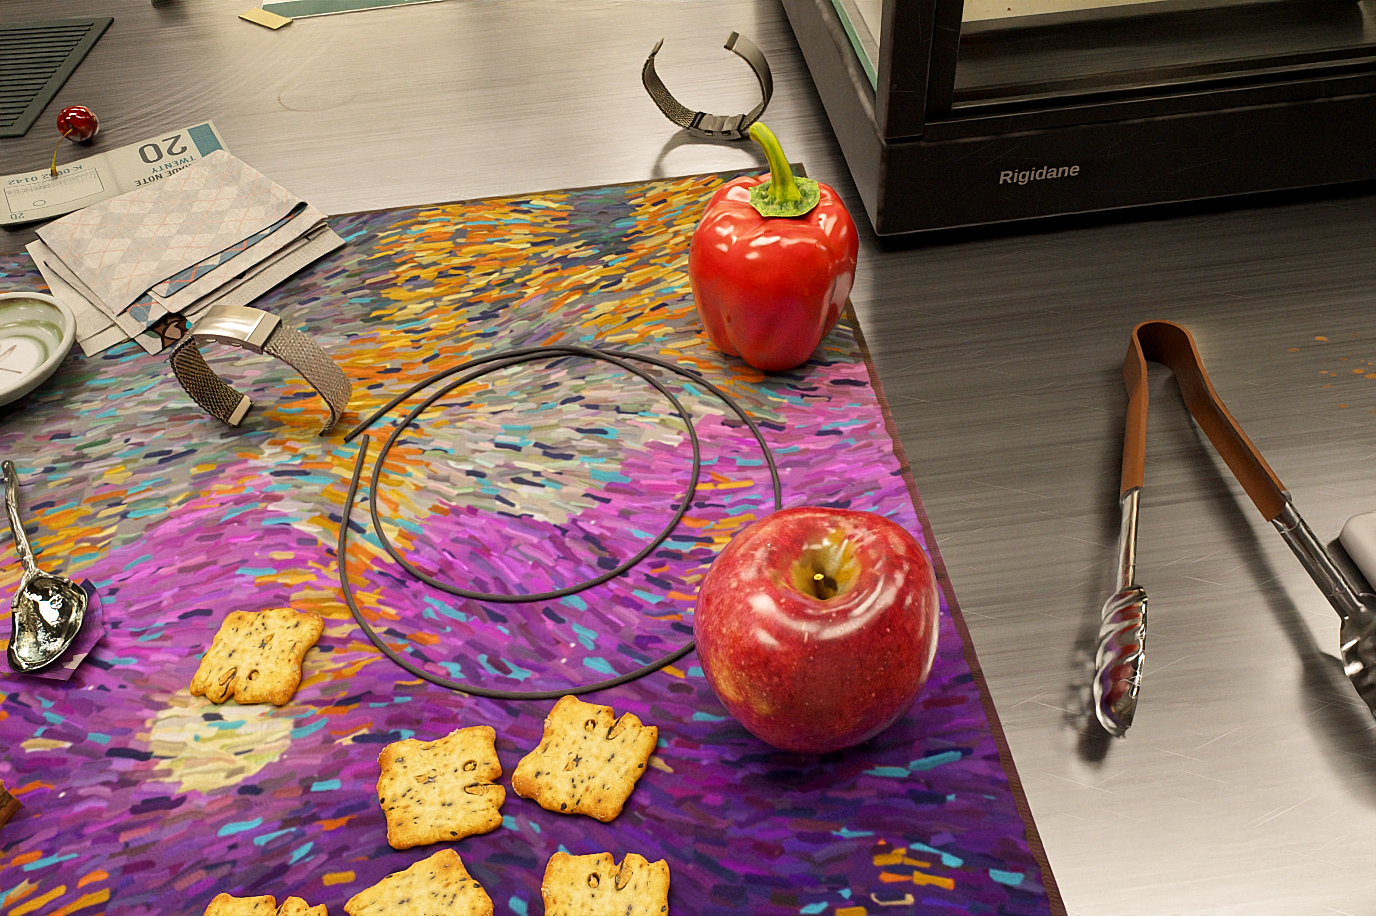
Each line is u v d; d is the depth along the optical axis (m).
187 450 0.572
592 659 0.469
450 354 0.612
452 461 0.555
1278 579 0.479
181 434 0.581
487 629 0.483
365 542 0.521
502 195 0.723
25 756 0.451
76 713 0.465
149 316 0.637
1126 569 0.455
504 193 0.724
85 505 0.549
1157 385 0.566
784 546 0.407
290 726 0.454
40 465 0.570
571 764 0.428
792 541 0.410
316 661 0.476
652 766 0.433
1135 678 0.404
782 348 0.561
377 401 0.589
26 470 0.568
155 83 0.860
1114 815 0.410
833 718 0.383
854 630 0.378
